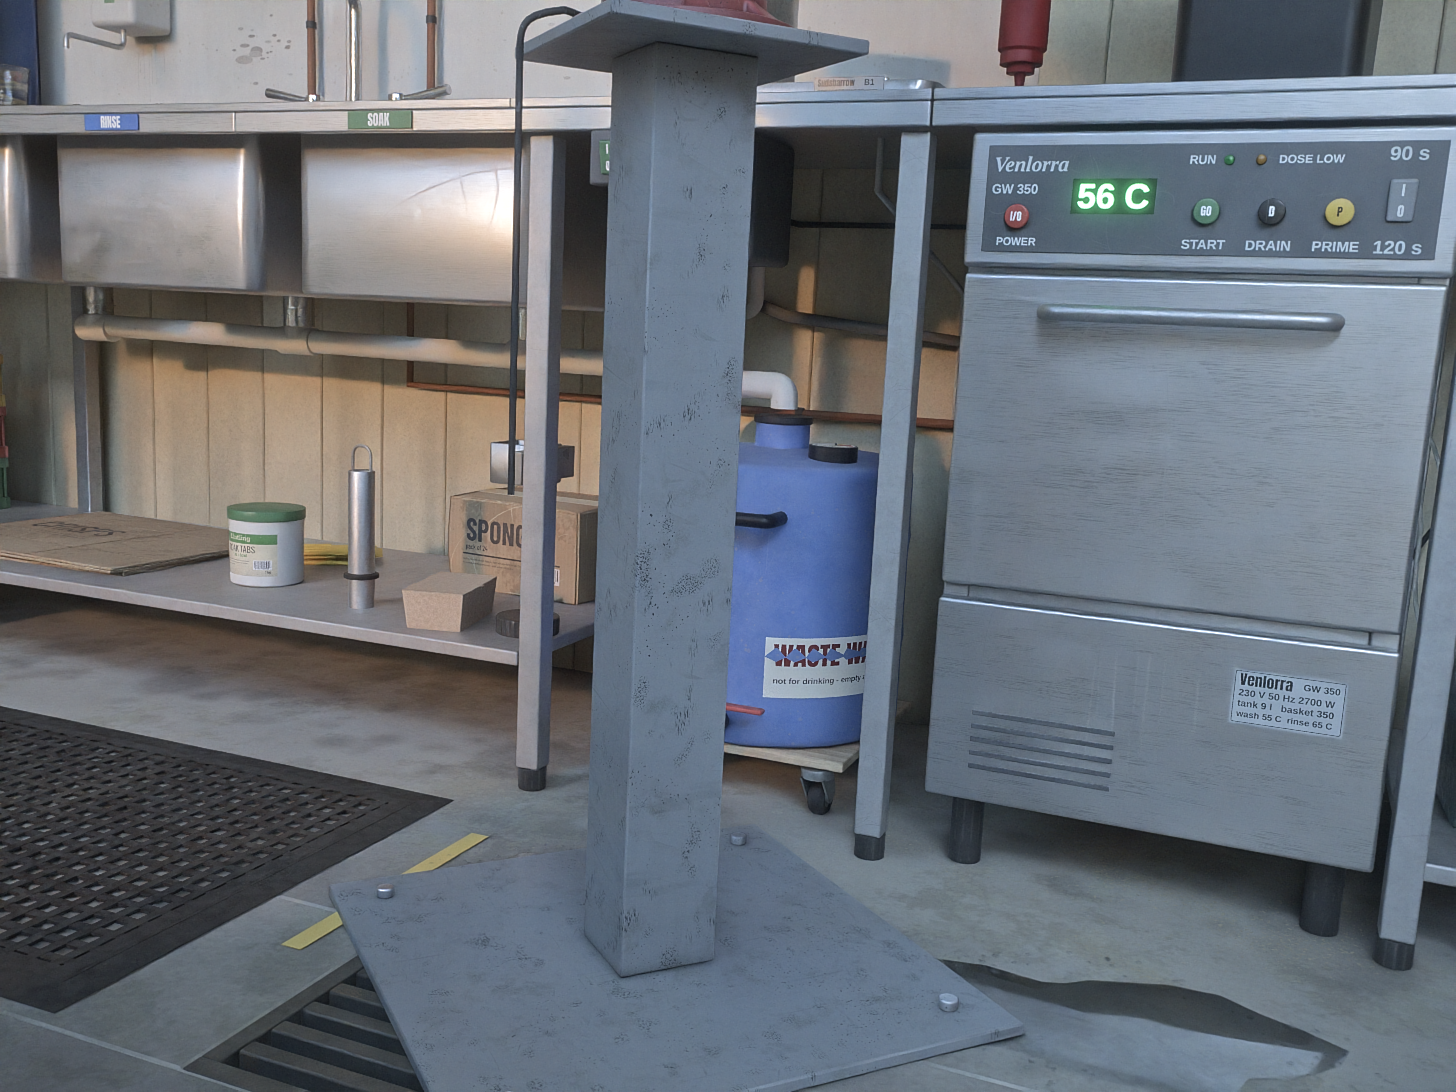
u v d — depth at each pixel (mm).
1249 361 1379
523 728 1802
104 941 1328
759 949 1356
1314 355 1354
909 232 1510
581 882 1495
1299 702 1411
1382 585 1359
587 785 1849
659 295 1182
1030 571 1495
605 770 1301
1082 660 1493
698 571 1246
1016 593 1534
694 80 1163
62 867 1495
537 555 1757
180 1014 1210
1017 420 1478
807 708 1749
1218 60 1538
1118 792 1497
